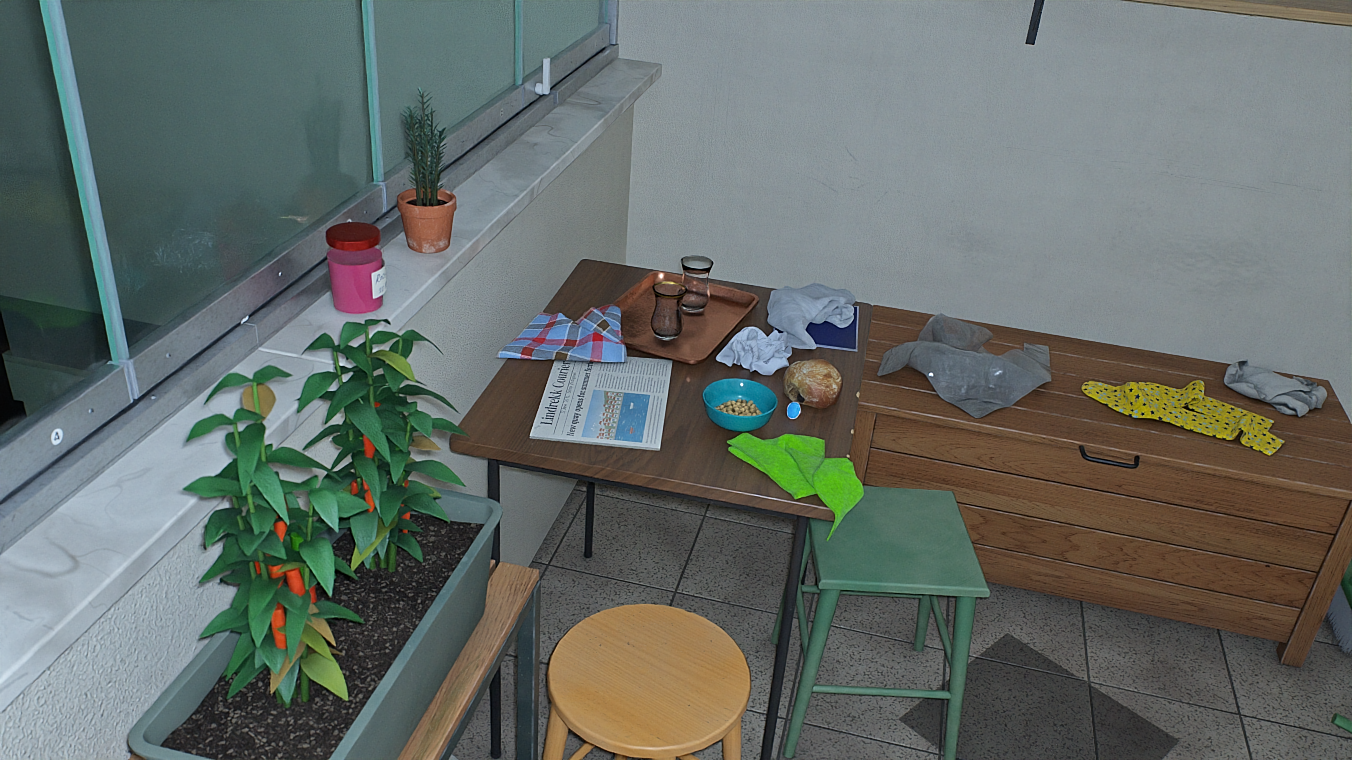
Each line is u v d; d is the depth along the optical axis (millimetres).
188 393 1278
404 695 1188
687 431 1803
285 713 1112
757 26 2631
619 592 2552
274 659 1060
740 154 2784
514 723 2200
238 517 1009
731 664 1759
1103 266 2710
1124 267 2700
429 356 1817
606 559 2648
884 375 2536
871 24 2571
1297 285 2630
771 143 2753
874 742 2229
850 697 2328
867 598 2600
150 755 1019
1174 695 2408
